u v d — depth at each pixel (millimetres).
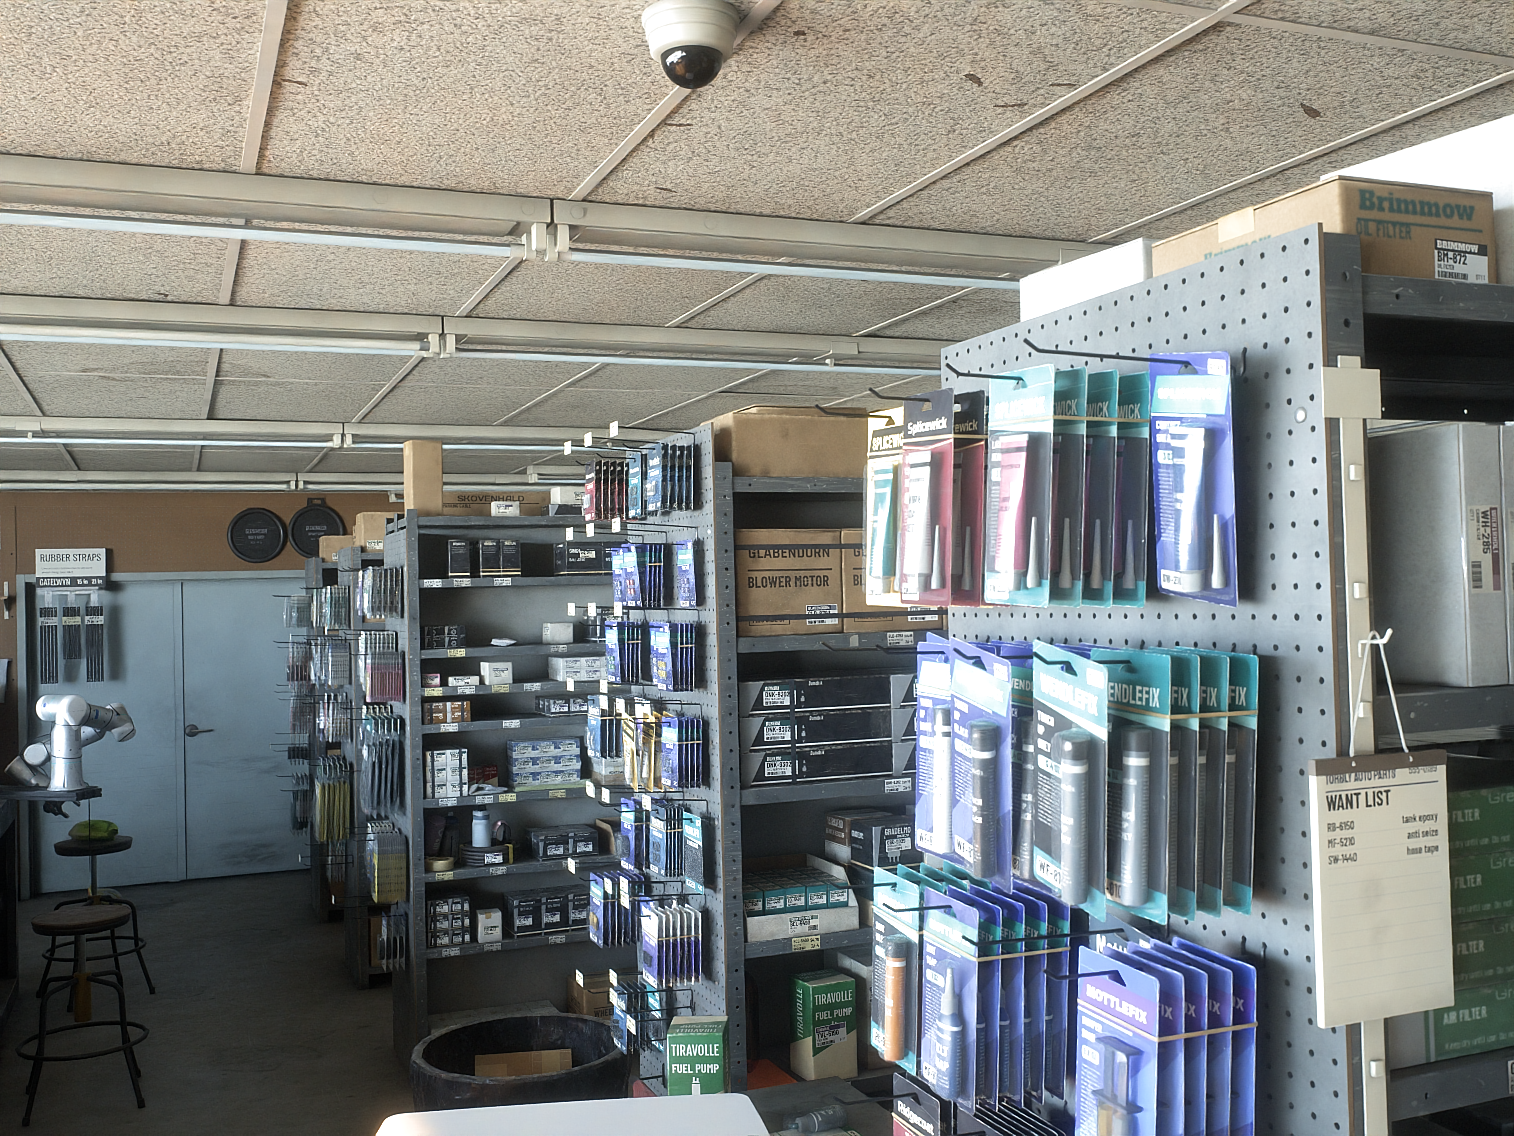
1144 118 2447
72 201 2573
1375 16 2023
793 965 3378
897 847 3176
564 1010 5961
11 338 3637
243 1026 6356
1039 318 1525
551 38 2021
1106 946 1235
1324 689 1156
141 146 2450
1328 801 1114
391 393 5412
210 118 2320
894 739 3185
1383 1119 1148
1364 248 1213
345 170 2615
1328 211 1215
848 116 2389
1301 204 1244
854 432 3179
